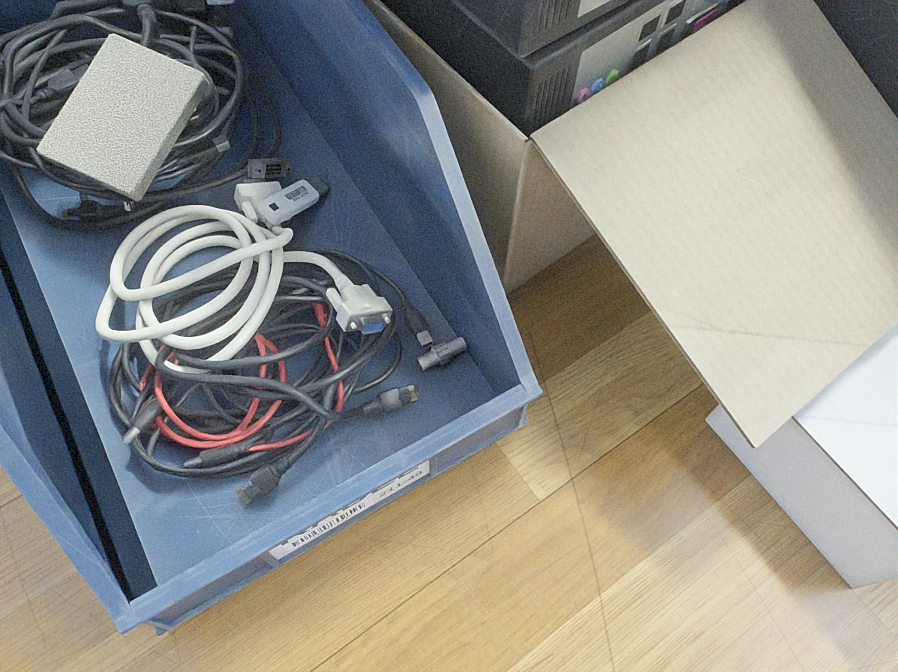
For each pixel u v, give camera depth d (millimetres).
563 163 363
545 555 422
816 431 378
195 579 350
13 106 480
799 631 406
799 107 405
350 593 410
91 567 332
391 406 437
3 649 395
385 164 437
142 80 465
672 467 448
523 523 430
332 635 400
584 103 373
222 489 427
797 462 399
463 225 363
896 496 363
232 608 406
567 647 399
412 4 390
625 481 443
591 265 516
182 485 427
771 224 386
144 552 408
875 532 372
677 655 398
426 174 377
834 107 411
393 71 349
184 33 543
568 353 483
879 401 386
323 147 550
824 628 407
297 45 494
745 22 407
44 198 523
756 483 444
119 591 340
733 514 435
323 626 402
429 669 393
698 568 420
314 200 514
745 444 434
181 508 421
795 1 418
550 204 435
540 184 406
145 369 462
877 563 384
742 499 439
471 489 439
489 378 453
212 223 507
